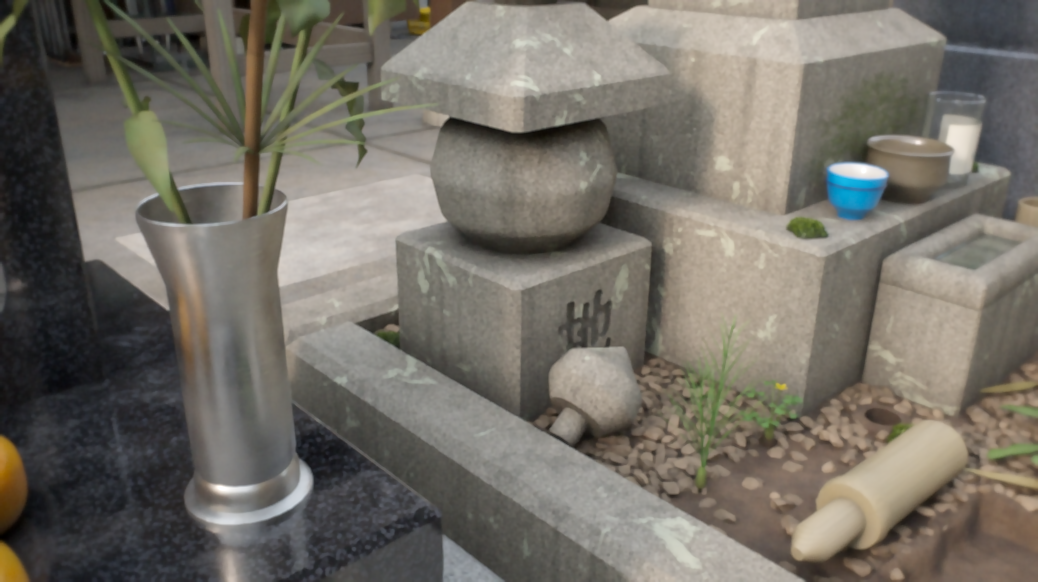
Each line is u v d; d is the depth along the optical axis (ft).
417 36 15.848
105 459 1.642
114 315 2.235
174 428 1.744
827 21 3.129
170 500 1.529
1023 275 3.011
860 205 2.956
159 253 1.298
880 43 3.211
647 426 2.843
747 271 2.954
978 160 4.804
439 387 2.883
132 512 1.497
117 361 2.004
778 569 2.086
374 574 1.456
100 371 1.921
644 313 3.196
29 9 1.632
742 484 2.593
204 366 1.371
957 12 4.983
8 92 1.648
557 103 2.565
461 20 2.782
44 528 1.456
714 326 3.118
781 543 2.352
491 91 2.532
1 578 1.147
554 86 2.549
